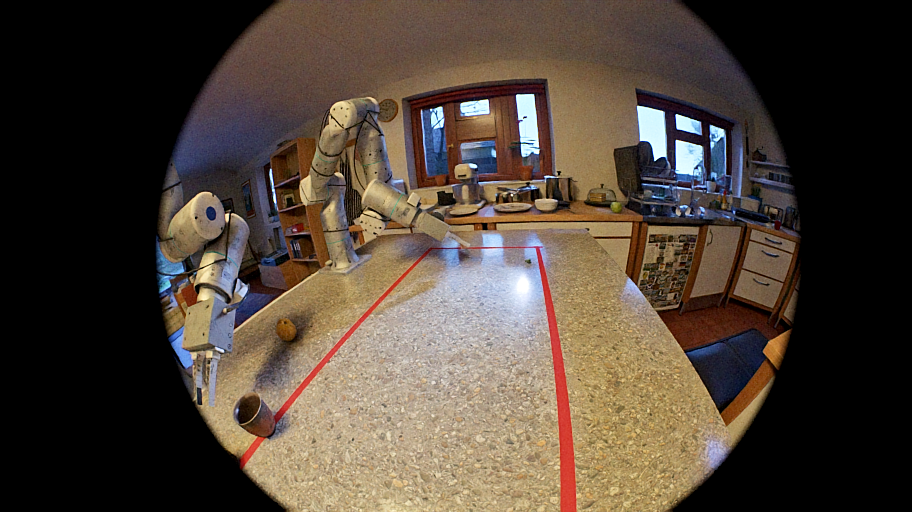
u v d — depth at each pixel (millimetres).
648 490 105
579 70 1372
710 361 389
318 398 285
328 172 671
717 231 1064
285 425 206
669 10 438
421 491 161
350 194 2126
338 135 560
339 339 458
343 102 476
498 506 142
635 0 496
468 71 1538
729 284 1245
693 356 445
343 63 1195
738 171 1280
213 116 778
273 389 271
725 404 244
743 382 252
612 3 603
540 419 264
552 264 783
